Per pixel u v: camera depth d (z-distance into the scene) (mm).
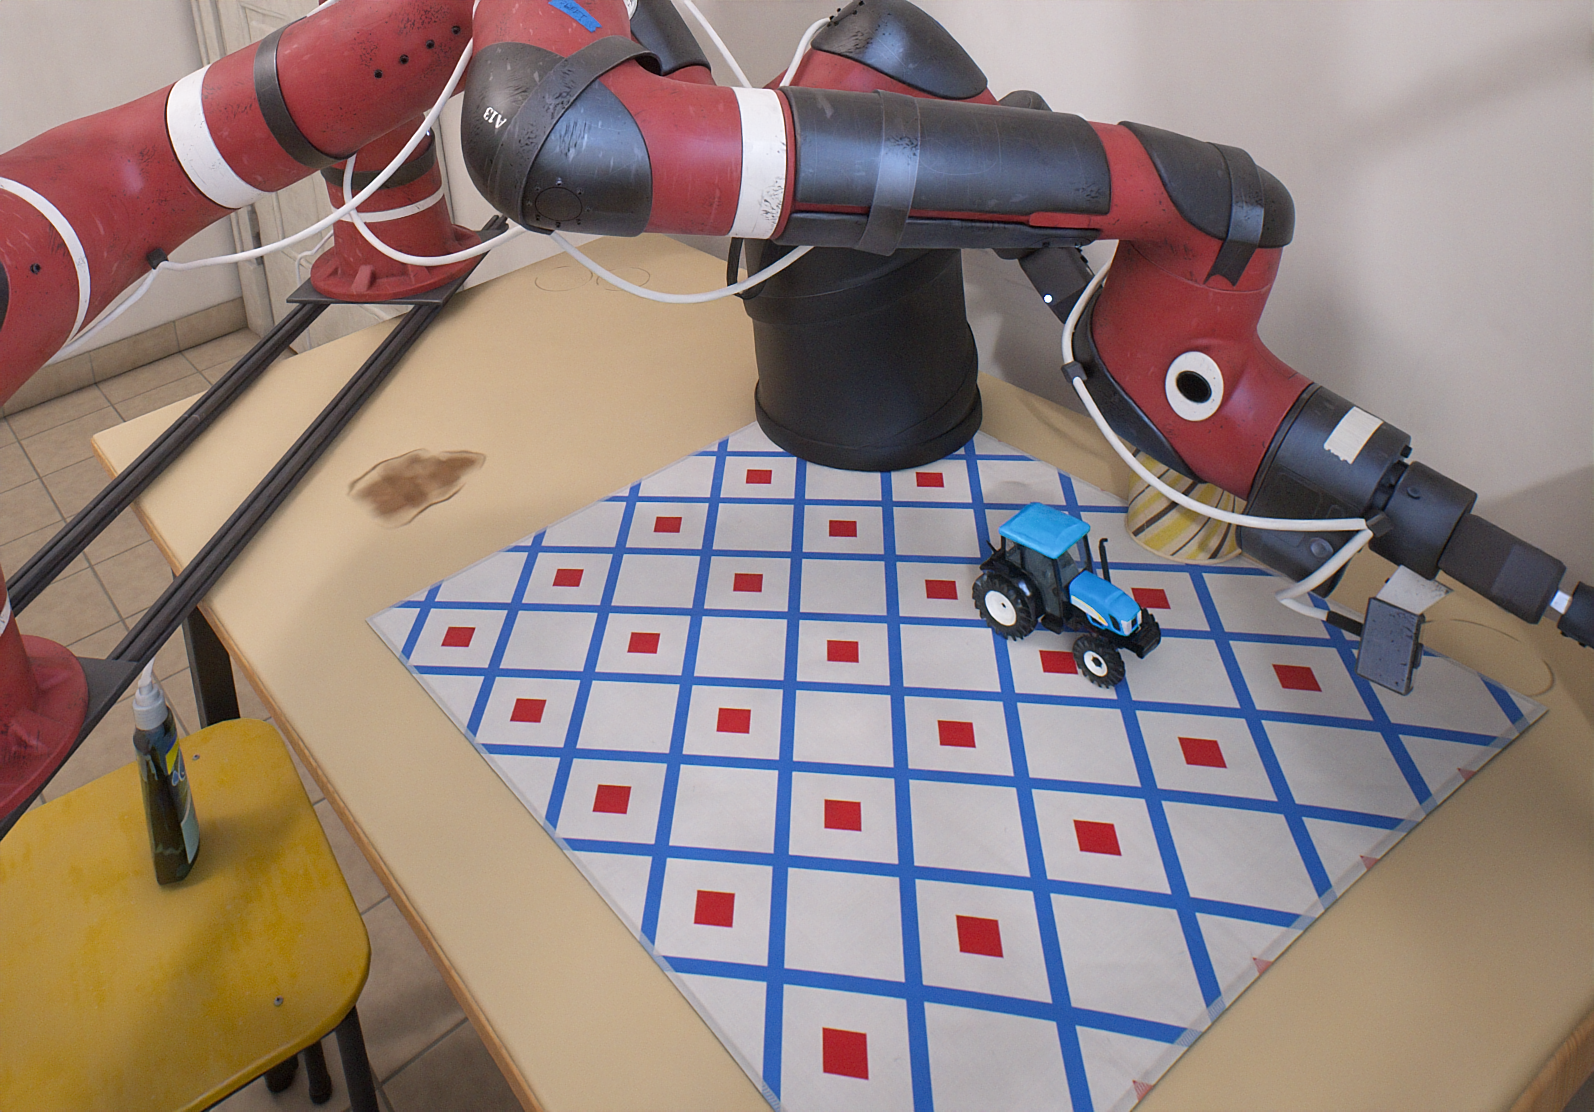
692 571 1082
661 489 1193
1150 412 859
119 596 2448
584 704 960
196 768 1377
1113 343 871
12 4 3085
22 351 880
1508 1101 693
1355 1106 684
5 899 1263
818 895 795
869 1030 721
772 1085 702
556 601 1069
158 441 1355
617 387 1375
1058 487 1130
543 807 879
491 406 1371
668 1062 719
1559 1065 711
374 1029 1603
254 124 963
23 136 3129
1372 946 747
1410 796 824
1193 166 808
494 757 925
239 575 1160
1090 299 964
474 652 1026
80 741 992
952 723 903
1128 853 800
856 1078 701
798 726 916
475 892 828
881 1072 702
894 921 775
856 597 1030
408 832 877
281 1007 1120
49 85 3146
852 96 811
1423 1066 700
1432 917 761
